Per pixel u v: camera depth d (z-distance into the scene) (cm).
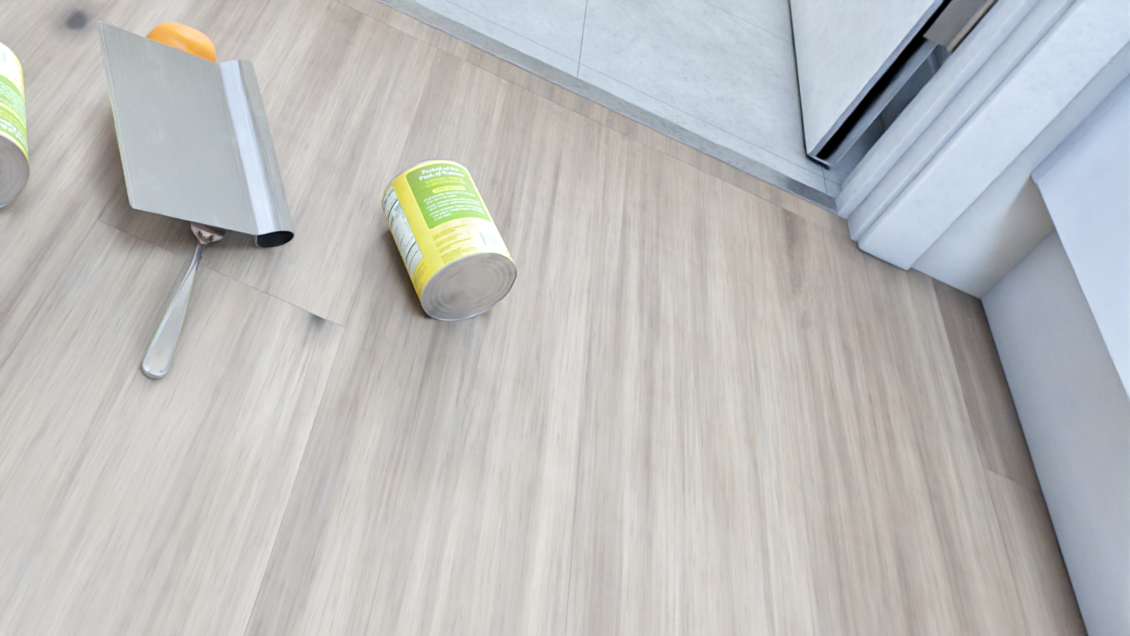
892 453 99.4
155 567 65.7
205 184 83.0
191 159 83.1
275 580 68.0
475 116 111.6
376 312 87.2
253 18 108.9
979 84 111.4
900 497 95.6
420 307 89.5
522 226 102.0
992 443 106.2
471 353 88.0
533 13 131.5
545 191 107.2
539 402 87.1
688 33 143.6
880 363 108.4
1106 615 91.3
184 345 77.9
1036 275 117.1
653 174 116.7
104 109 91.7
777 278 111.9
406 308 88.8
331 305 85.9
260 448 74.3
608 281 101.1
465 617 71.2
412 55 115.1
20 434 68.3
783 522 88.1
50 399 70.8
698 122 128.2
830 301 112.6
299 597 67.8
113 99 79.6
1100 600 92.5
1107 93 108.1
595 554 78.7
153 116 82.0
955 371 112.4
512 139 111.3
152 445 71.3
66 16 98.2
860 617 84.1
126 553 65.6
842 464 95.7
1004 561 94.9
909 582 88.8
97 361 74.2
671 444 89.4
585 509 81.3
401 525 74.3
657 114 125.9
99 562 64.6
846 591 85.5
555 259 100.4
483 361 87.9
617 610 76.1
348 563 70.7
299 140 98.4
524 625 72.5
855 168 128.6
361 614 68.6
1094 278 99.0
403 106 108.1
